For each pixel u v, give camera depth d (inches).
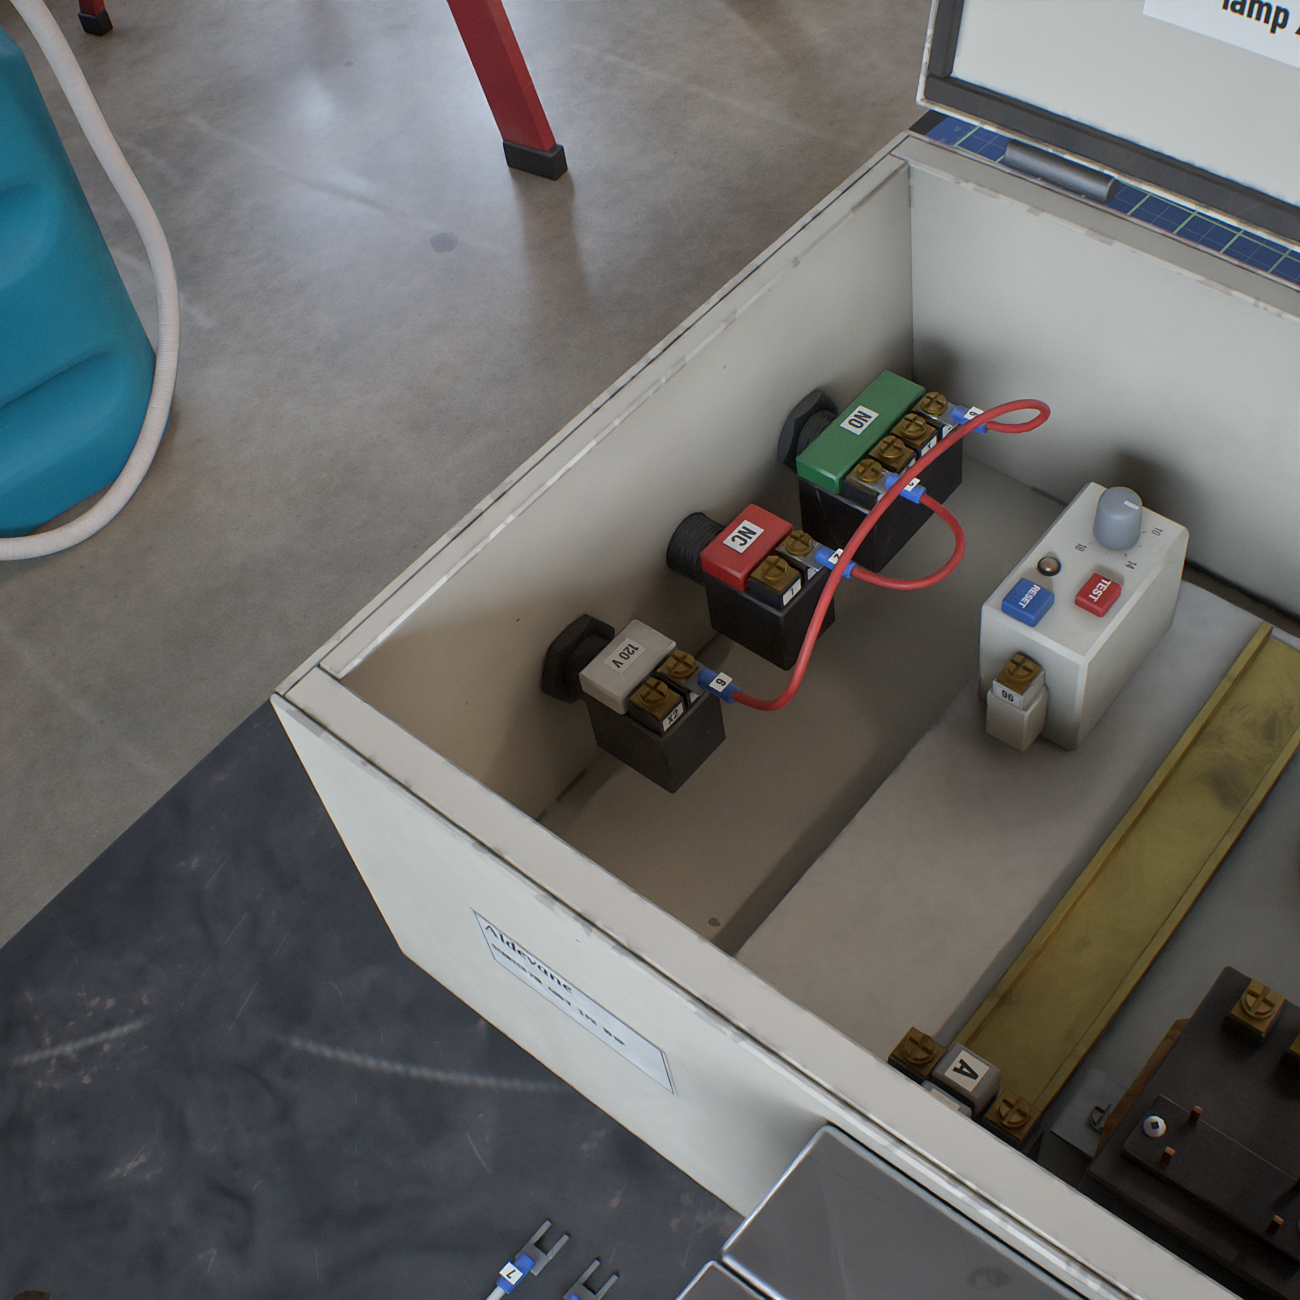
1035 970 19.82
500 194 89.83
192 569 75.12
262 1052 22.17
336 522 75.73
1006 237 22.20
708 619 24.09
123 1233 20.70
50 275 70.27
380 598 18.06
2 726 70.76
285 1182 20.93
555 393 79.16
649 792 22.96
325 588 73.28
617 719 20.52
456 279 85.63
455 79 97.96
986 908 20.50
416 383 80.94
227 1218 20.70
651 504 21.41
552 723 22.03
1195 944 19.78
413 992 22.48
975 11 20.98
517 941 17.17
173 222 92.68
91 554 76.64
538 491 18.76
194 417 81.68
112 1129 21.67
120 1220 20.82
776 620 21.17
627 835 22.57
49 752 69.51
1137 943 19.84
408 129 95.18
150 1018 22.70
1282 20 18.26
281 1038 22.27
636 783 23.08
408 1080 21.66
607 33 99.04
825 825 22.26
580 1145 20.80
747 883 21.87
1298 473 21.35
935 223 22.98
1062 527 21.51
